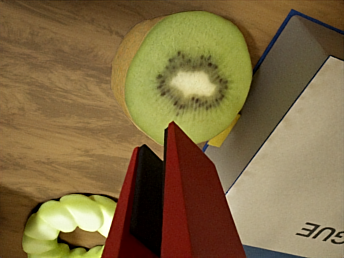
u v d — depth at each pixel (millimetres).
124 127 205
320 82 147
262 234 203
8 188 225
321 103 153
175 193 75
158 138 152
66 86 186
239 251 78
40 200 233
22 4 161
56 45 173
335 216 199
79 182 227
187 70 147
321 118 158
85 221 220
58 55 176
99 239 262
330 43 157
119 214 85
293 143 165
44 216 221
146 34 133
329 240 212
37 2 161
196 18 142
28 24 166
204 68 151
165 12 168
